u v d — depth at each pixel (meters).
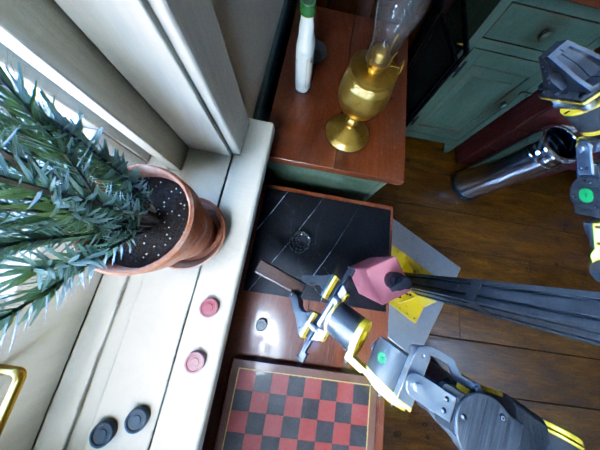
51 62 0.154
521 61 0.824
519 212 1.398
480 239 1.319
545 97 0.274
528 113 1.003
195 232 0.203
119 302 0.279
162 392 0.255
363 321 0.249
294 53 0.522
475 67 0.880
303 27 0.366
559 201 1.453
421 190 1.368
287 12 0.560
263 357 0.415
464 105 1.064
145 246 0.198
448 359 0.204
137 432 0.237
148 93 0.226
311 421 0.384
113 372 0.256
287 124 0.467
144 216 0.174
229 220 0.317
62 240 0.119
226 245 0.307
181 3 0.157
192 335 0.274
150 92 0.224
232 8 0.270
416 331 0.691
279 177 0.589
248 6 0.319
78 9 0.150
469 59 0.847
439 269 0.753
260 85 0.448
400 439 1.005
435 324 1.159
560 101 0.255
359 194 0.619
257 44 0.387
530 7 0.668
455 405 0.181
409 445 1.003
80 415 0.247
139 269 0.177
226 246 0.307
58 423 0.239
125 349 0.263
